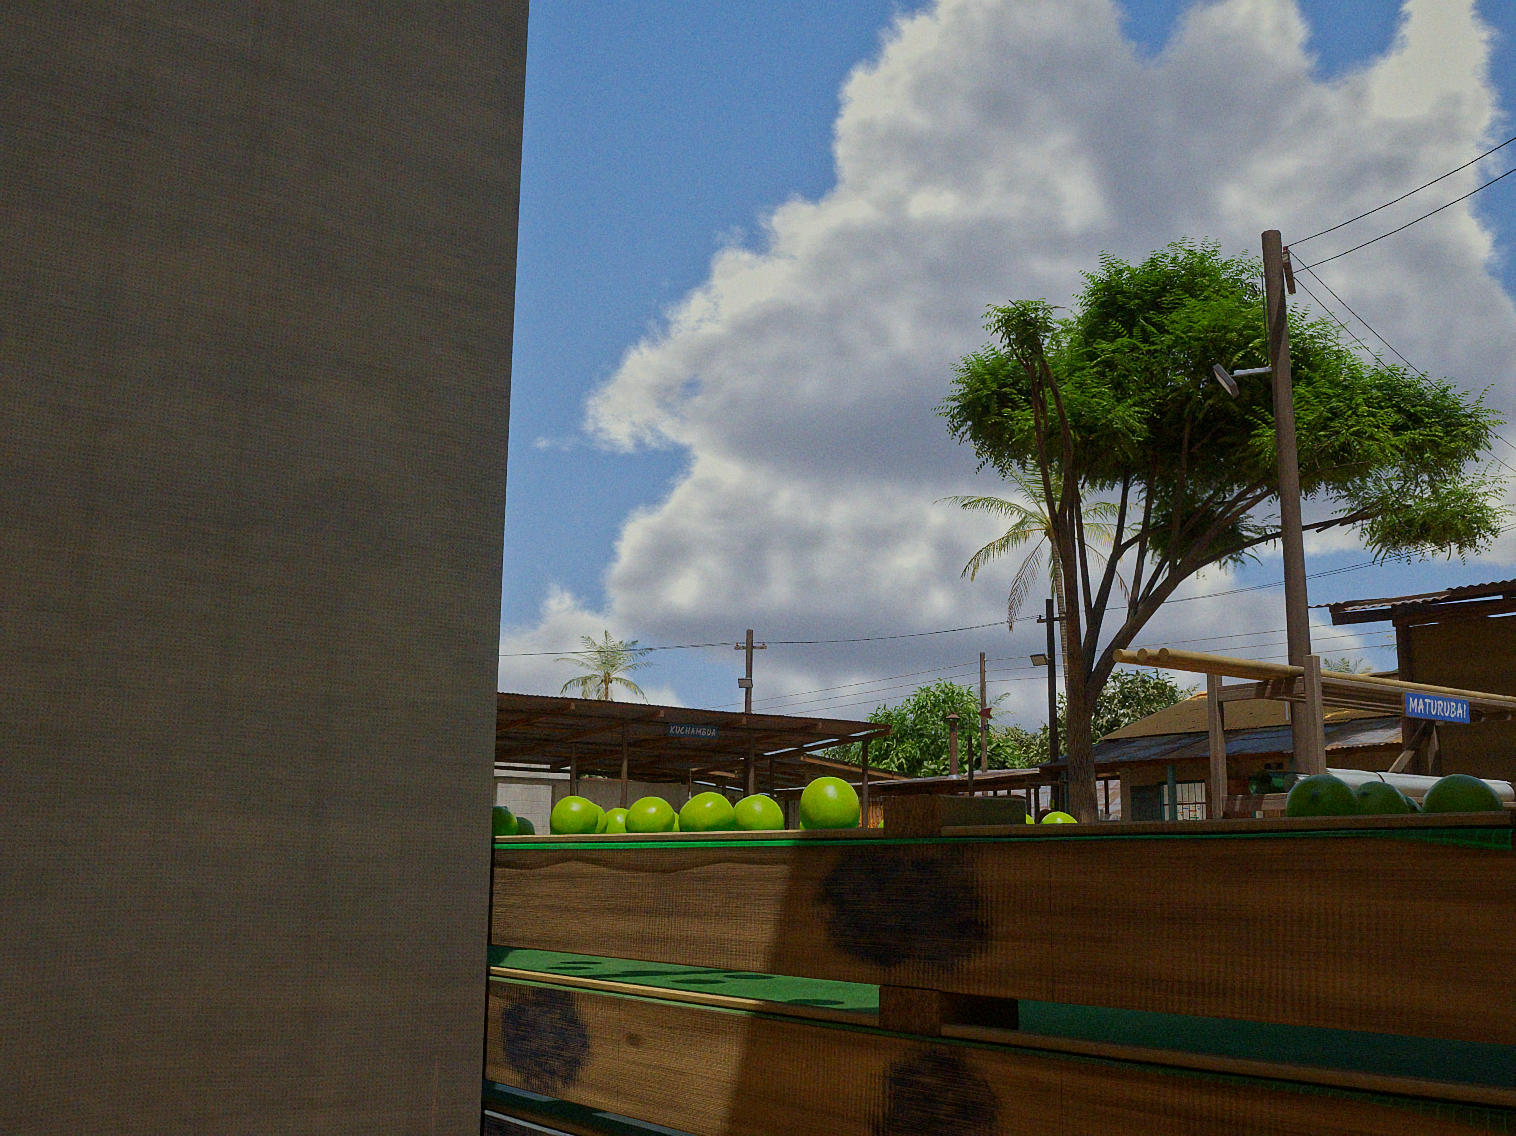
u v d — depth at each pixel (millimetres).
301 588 1836
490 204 2078
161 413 1763
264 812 1770
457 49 2083
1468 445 19556
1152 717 25877
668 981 1941
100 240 1750
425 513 1950
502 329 2063
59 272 1717
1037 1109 1214
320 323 1900
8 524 1644
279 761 1790
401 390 1954
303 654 1826
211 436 1796
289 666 1813
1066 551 20134
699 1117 1580
